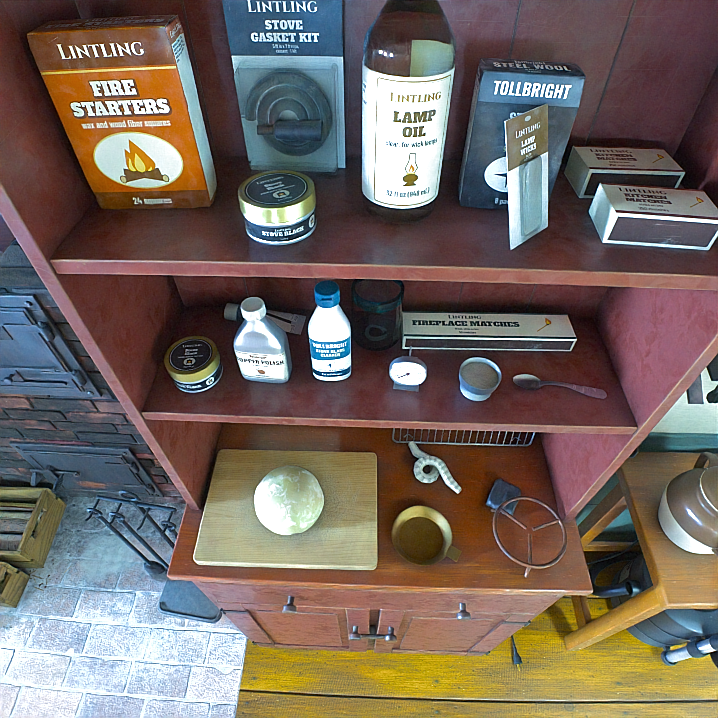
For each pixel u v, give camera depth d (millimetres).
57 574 1709
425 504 986
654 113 575
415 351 791
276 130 555
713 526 926
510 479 1023
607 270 476
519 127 440
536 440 1088
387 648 1399
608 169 543
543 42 524
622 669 1504
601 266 481
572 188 586
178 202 549
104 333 605
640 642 1556
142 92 455
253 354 694
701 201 498
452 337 772
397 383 745
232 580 888
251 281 816
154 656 1536
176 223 534
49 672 1497
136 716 1424
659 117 578
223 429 1110
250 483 995
